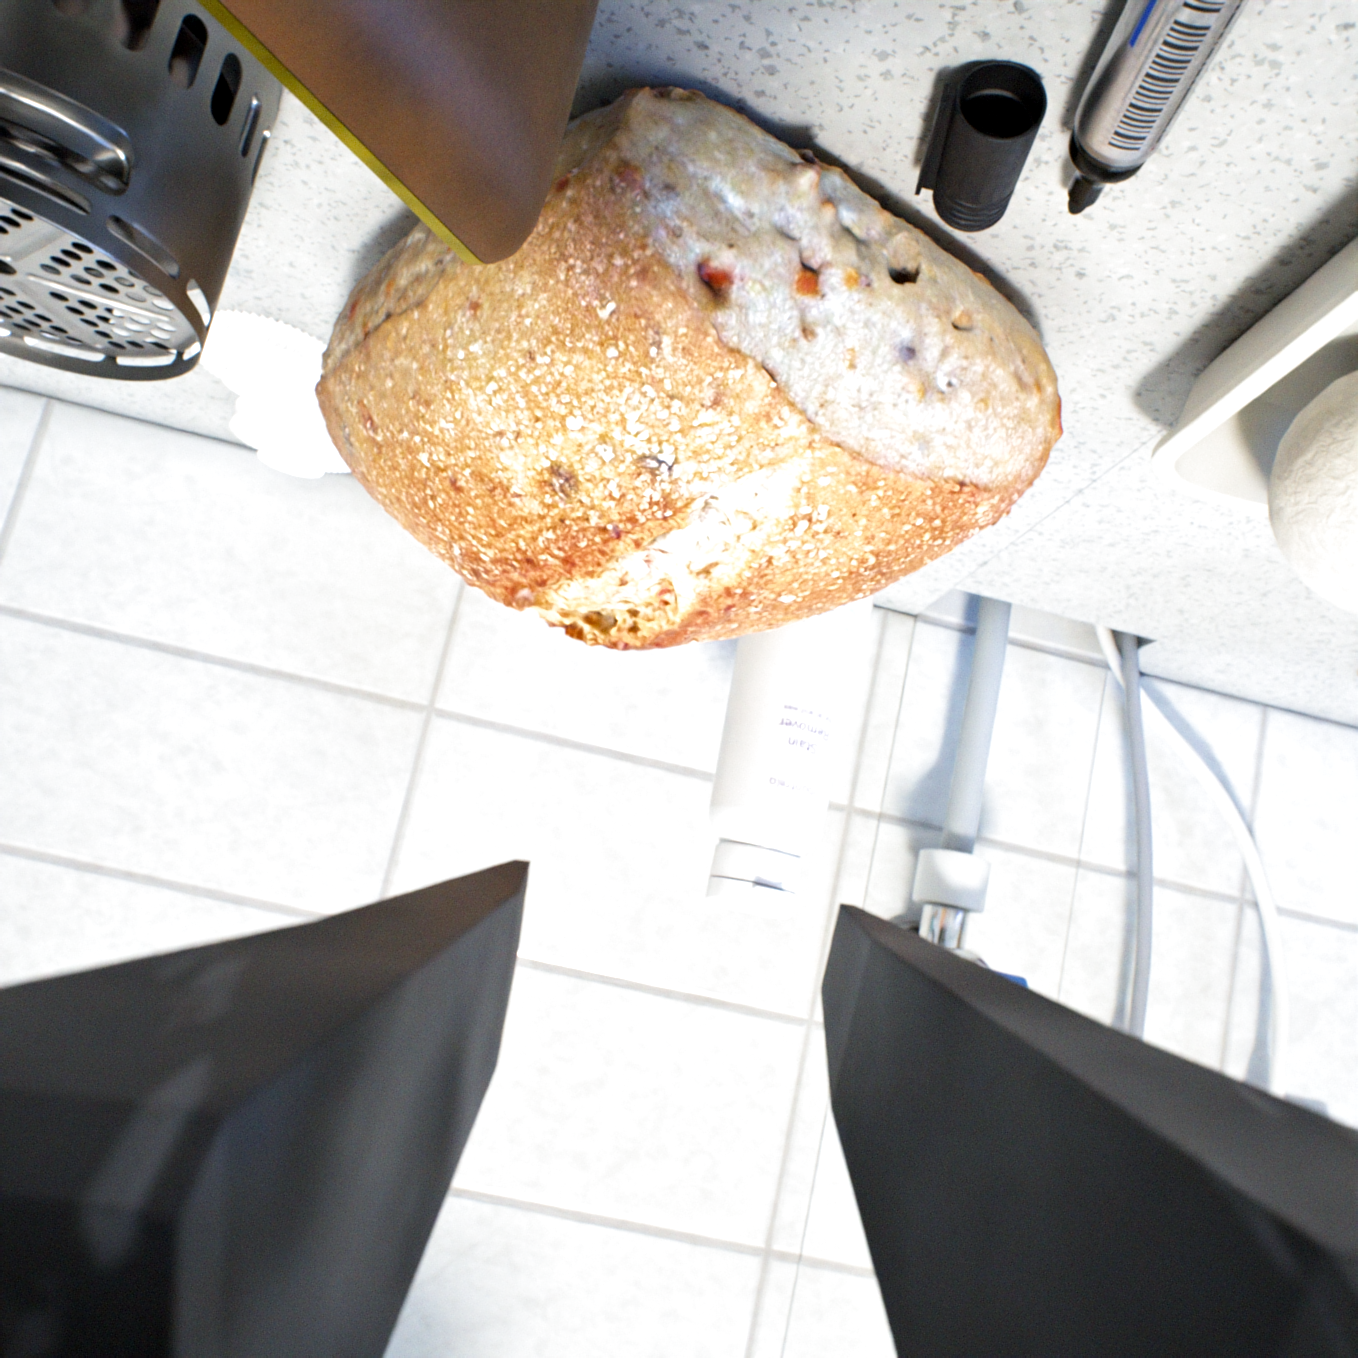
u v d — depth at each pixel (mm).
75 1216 50
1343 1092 648
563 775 618
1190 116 287
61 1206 50
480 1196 580
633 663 633
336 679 611
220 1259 59
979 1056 94
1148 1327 71
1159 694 671
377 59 214
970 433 332
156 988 72
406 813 604
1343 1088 648
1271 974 653
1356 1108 647
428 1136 97
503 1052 592
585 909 609
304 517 622
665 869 618
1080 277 353
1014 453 344
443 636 622
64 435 612
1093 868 649
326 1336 80
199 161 304
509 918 112
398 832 602
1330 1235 61
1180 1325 69
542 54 240
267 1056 64
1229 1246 65
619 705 628
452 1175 110
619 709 628
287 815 596
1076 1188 80
